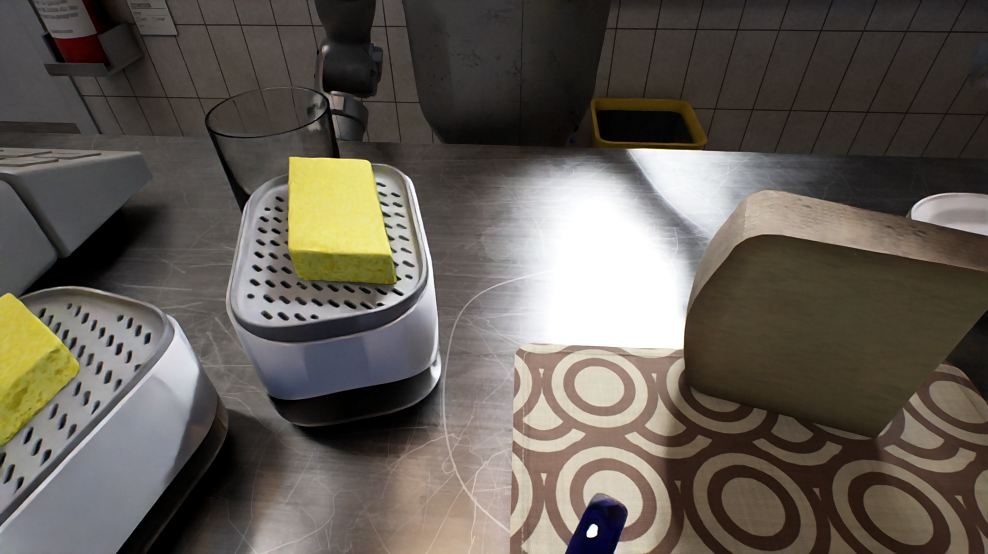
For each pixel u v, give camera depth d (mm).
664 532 238
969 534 235
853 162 487
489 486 259
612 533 163
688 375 288
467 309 352
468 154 511
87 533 198
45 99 1956
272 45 1746
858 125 1744
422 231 281
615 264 384
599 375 304
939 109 1687
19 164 353
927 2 1496
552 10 471
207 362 322
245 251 273
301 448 277
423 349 263
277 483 263
